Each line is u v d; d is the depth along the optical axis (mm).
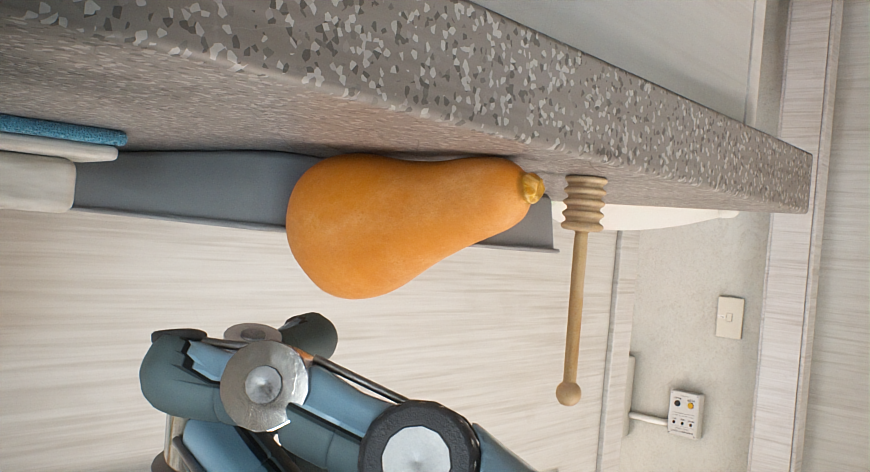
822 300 2285
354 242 355
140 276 728
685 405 2470
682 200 515
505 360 1165
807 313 2218
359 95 227
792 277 2241
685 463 2502
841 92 2284
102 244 699
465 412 1102
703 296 2496
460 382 1089
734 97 536
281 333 233
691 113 392
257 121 297
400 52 237
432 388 1046
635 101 348
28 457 664
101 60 200
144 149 493
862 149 2243
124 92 252
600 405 1387
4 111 343
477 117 267
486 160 340
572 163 346
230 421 172
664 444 2547
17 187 376
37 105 309
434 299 1037
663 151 372
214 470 179
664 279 2576
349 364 931
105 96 266
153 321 740
